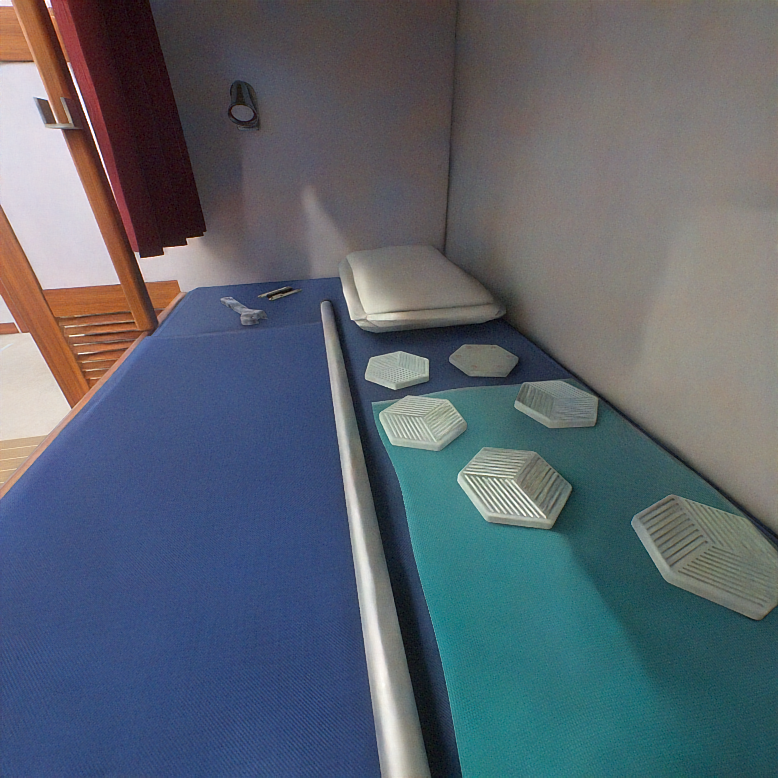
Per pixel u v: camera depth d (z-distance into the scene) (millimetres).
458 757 211
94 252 1056
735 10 334
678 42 386
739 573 284
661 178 422
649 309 457
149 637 268
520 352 639
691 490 370
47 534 343
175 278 1128
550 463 408
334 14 827
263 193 971
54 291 1079
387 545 327
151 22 723
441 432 438
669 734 216
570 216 576
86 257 1059
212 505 369
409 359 606
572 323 601
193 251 1007
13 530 346
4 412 1450
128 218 683
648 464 402
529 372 580
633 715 224
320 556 315
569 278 595
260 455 429
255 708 231
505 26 687
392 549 324
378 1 830
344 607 279
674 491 369
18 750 217
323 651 256
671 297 427
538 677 241
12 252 1014
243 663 252
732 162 350
